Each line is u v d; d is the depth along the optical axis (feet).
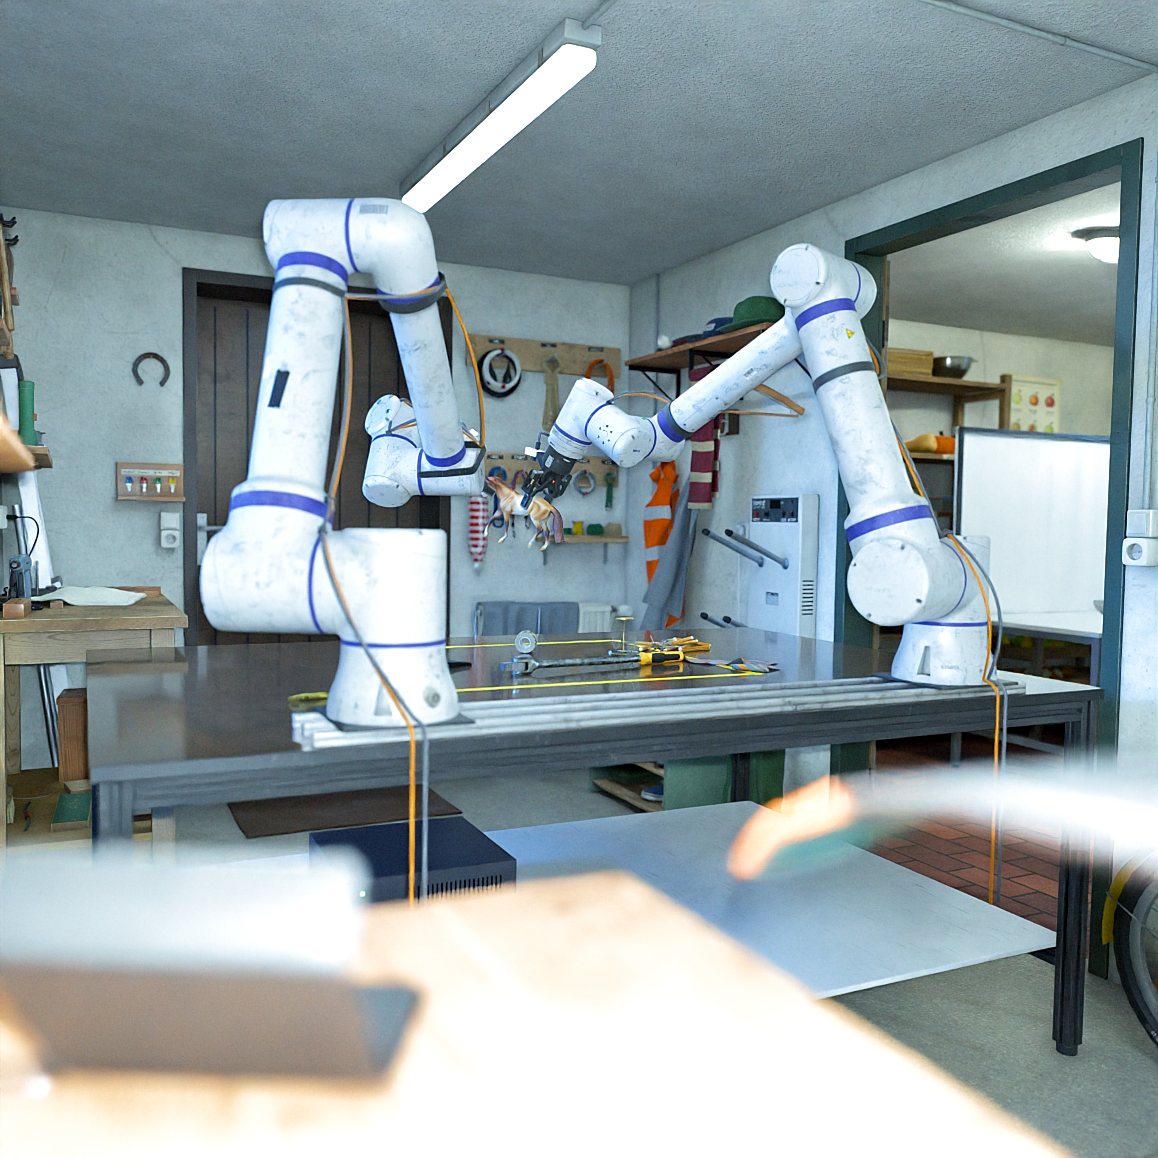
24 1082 1.445
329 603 5.102
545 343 15.033
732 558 13.282
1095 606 16.369
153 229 12.782
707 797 12.615
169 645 8.746
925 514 6.298
